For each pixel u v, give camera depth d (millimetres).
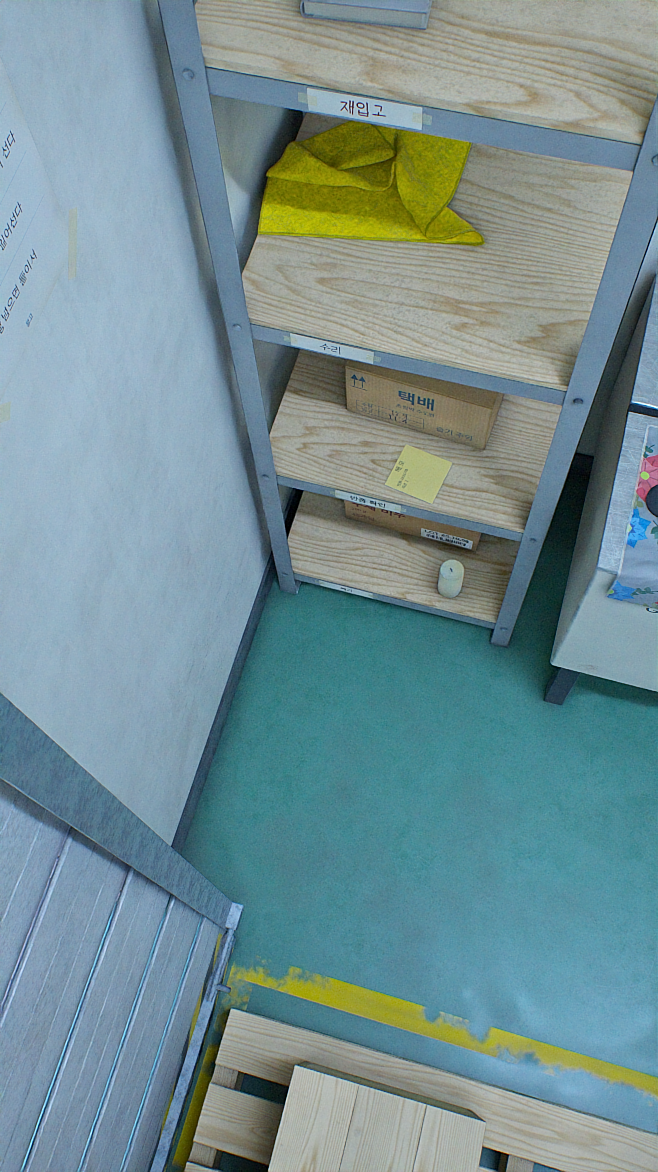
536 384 1388
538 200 1500
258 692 2244
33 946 1067
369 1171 1537
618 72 1021
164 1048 1720
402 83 1025
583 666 1888
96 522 1254
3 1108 1099
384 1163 1541
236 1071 1840
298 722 2214
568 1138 1765
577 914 2041
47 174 937
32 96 881
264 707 2230
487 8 1063
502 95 1014
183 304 1364
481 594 2187
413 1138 1552
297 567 2227
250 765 2181
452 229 1472
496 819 2119
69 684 1297
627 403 1669
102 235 1078
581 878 2067
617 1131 1766
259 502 2063
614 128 992
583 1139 1763
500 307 1427
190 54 1047
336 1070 1797
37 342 996
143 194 1154
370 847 2106
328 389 1894
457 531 2166
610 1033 1954
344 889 2075
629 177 1511
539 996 1984
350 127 1565
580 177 1514
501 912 2047
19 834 985
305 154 1510
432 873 2081
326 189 1519
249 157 1481
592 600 1626
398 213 1496
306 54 1046
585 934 2025
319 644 2283
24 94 868
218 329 1535
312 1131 1561
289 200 1513
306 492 2298
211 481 1695
